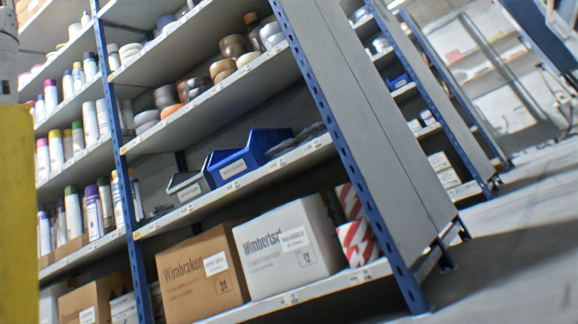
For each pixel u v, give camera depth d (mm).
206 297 1305
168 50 1819
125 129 1821
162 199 1992
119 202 1658
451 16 6132
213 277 1309
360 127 1273
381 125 1454
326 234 1174
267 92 1668
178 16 2273
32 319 739
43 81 2404
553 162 3033
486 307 832
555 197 1679
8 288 729
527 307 762
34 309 752
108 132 1840
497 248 1238
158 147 1794
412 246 1051
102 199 1943
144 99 2268
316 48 1395
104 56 1960
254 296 1195
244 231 1270
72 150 2133
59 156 2063
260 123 1758
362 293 1356
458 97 4070
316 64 1299
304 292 1088
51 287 1791
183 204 1473
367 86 1612
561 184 1937
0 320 700
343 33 1817
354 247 1055
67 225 1838
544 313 715
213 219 1778
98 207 1772
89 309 1614
